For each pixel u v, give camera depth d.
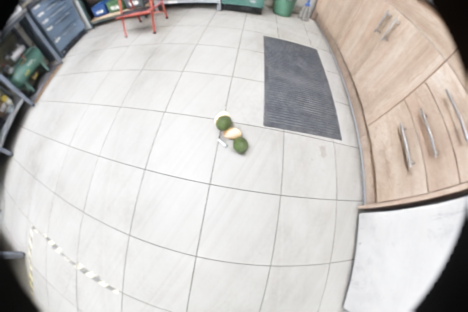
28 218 0.495
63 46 1.058
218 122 0.685
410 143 0.380
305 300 0.475
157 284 0.502
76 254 0.494
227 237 0.608
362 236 0.520
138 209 0.633
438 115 0.236
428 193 0.261
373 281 0.334
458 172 0.140
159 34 1.157
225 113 0.769
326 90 0.946
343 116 0.873
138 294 0.467
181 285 0.511
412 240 0.250
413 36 0.283
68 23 0.973
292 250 0.584
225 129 0.699
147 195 0.661
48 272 0.389
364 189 0.683
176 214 0.637
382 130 0.559
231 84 0.918
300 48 1.125
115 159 0.717
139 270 0.520
